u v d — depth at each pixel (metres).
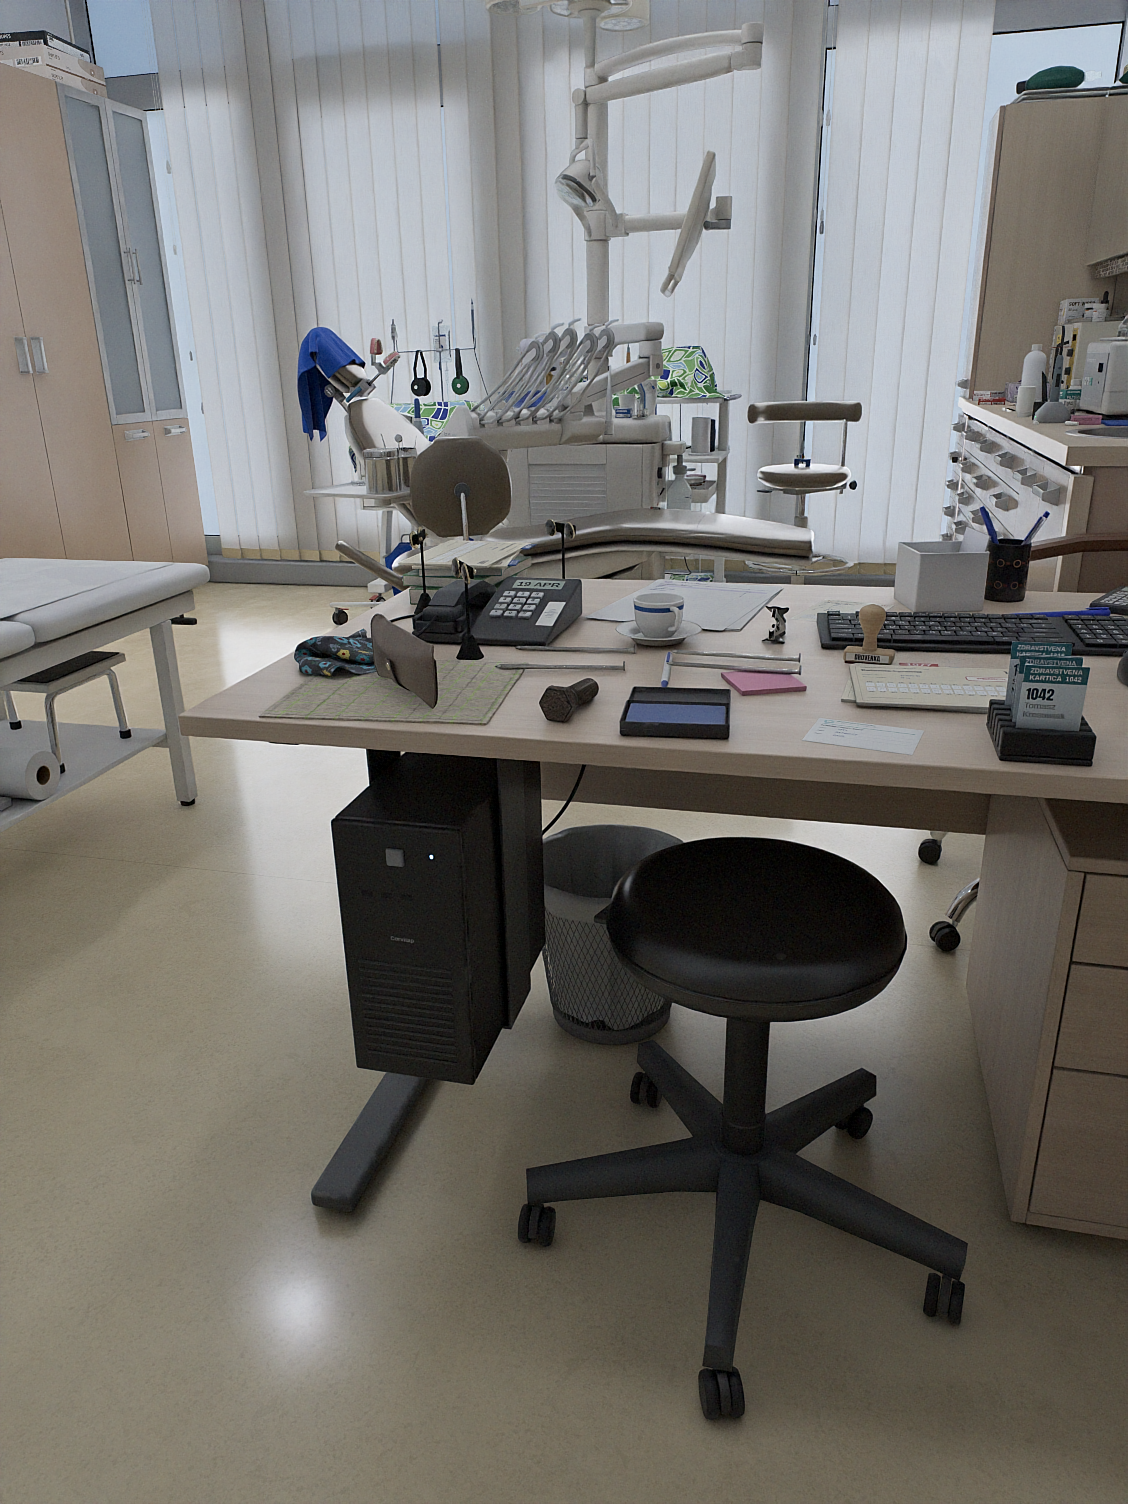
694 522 3.482
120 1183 1.517
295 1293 1.331
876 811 1.793
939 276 4.358
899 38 4.116
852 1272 1.342
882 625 1.390
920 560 1.504
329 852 2.523
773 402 4.368
